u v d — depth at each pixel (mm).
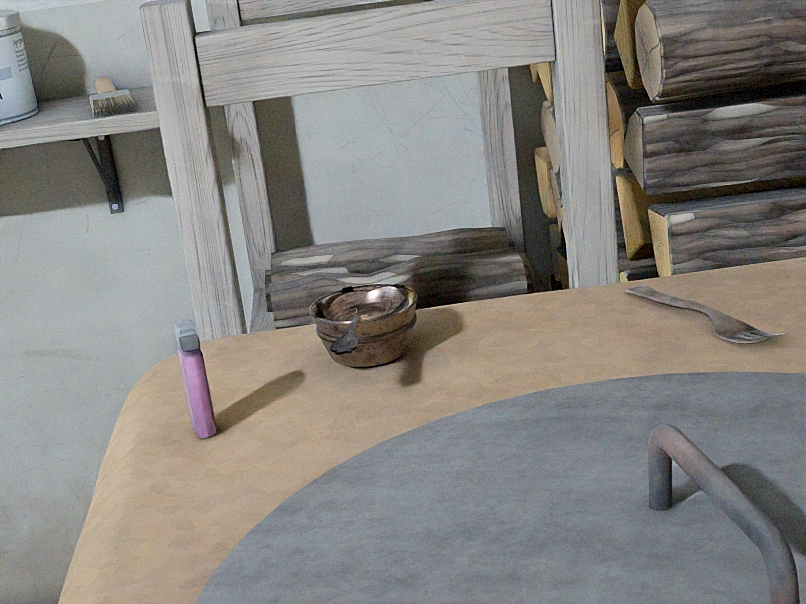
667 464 621
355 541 649
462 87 1829
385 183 1865
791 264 1032
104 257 1872
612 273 1167
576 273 1165
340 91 1819
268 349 996
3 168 1822
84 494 1989
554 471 689
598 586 575
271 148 1838
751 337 893
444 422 781
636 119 1158
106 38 1774
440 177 1868
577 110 1117
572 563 597
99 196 1843
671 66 1075
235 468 808
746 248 1138
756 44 1073
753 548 587
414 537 643
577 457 702
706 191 1240
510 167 1767
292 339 1010
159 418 894
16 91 1639
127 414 927
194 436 859
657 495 628
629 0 1179
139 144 1824
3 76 1622
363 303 977
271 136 1833
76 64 1783
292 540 663
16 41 1638
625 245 1409
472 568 607
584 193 1141
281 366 960
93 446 1965
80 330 1905
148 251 1874
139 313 1903
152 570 700
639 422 736
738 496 537
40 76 1785
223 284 1145
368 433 831
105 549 730
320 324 929
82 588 700
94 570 711
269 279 1709
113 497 794
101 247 1867
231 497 772
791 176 1169
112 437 915
